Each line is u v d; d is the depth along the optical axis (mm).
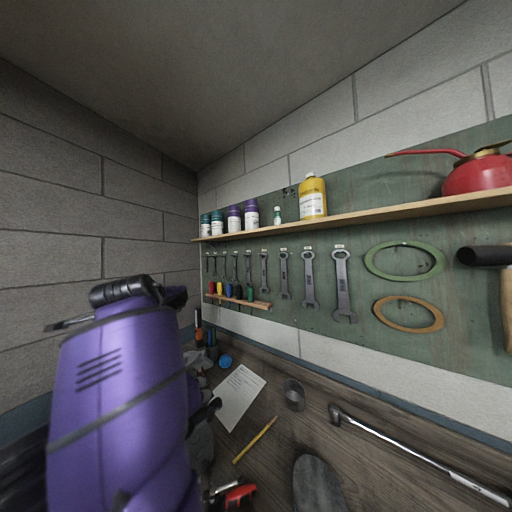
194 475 144
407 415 388
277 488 299
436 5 353
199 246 997
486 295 308
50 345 466
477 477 308
